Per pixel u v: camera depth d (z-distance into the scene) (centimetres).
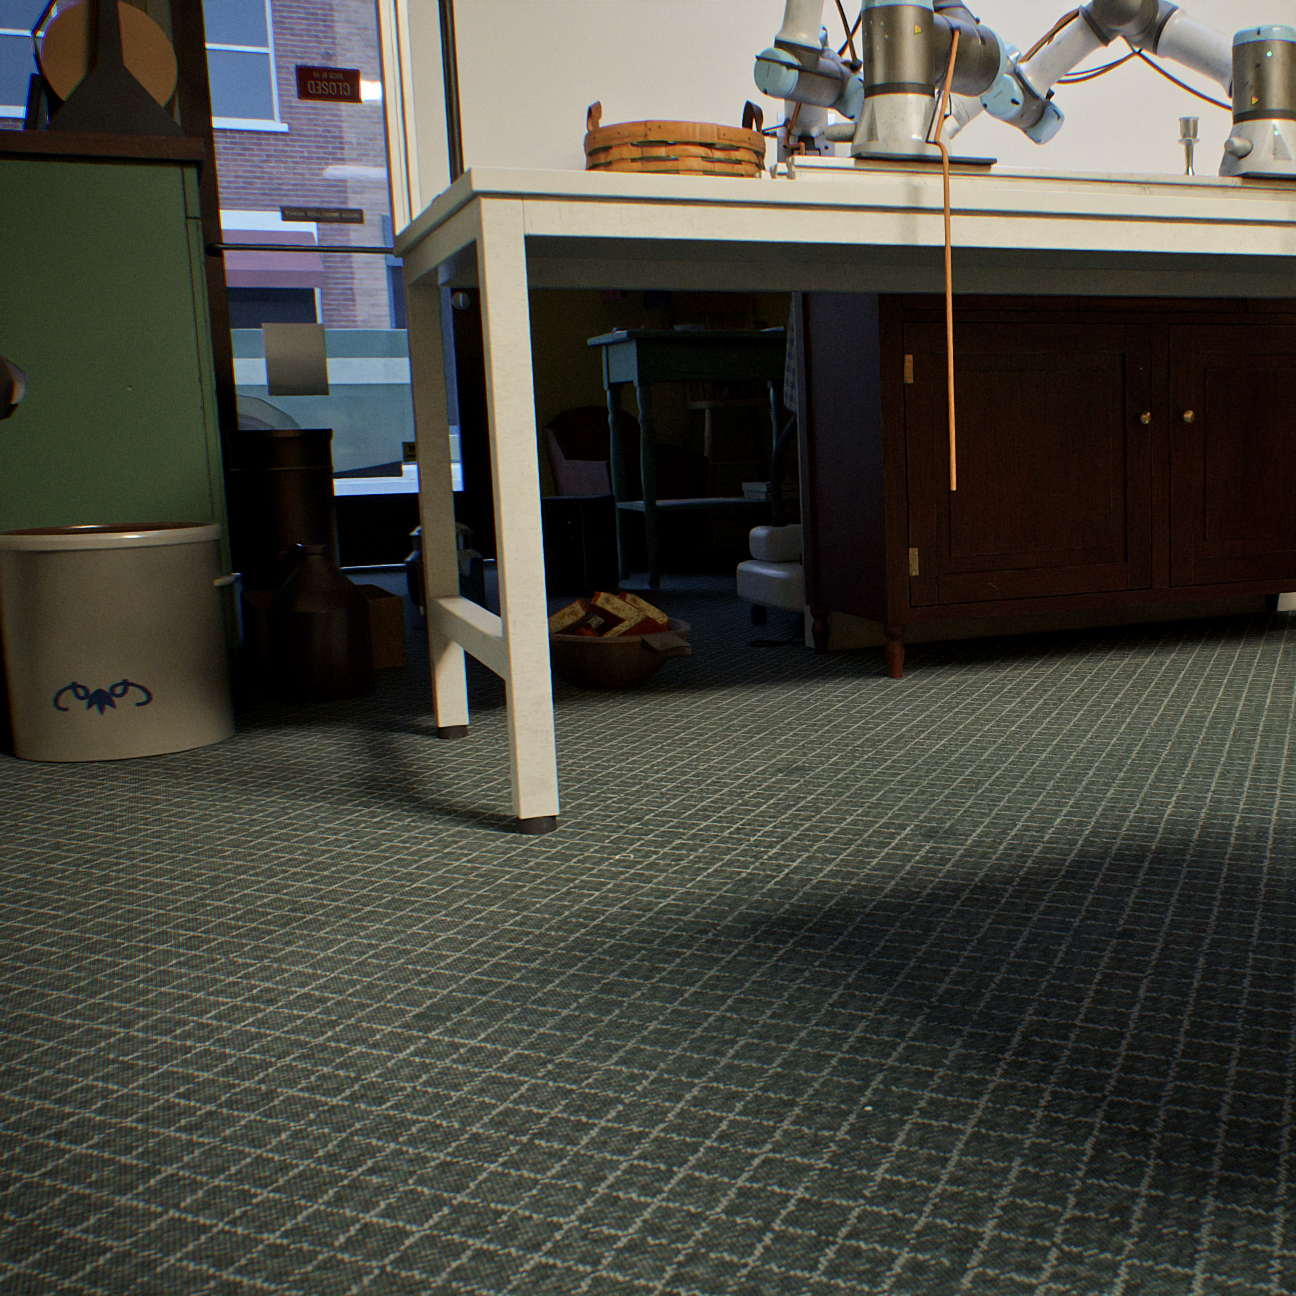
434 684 250.0
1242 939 146.8
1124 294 291.0
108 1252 94.9
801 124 236.9
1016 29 281.8
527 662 187.5
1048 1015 129.2
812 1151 106.0
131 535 236.4
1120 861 173.4
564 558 458.2
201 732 247.4
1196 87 298.2
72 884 173.6
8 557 235.9
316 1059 123.5
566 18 250.0
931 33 203.6
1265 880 165.2
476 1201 100.2
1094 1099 113.1
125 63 265.5
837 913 157.3
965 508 301.4
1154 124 295.5
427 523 245.1
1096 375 310.2
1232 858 173.6
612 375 491.7
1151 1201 98.3
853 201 196.4
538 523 186.1
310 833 193.4
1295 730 242.6
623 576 505.6
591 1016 131.2
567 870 174.7
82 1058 124.7
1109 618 367.3
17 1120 113.6
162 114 264.8
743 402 574.2
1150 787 207.6
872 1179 101.9
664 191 186.6
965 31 209.6
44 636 235.8
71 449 264.4
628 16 253.8
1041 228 208.5
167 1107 115.3
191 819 201.8
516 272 181.8
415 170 239.7
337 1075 120.3
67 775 229.9
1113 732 244.2
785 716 263.6
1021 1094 114.2
